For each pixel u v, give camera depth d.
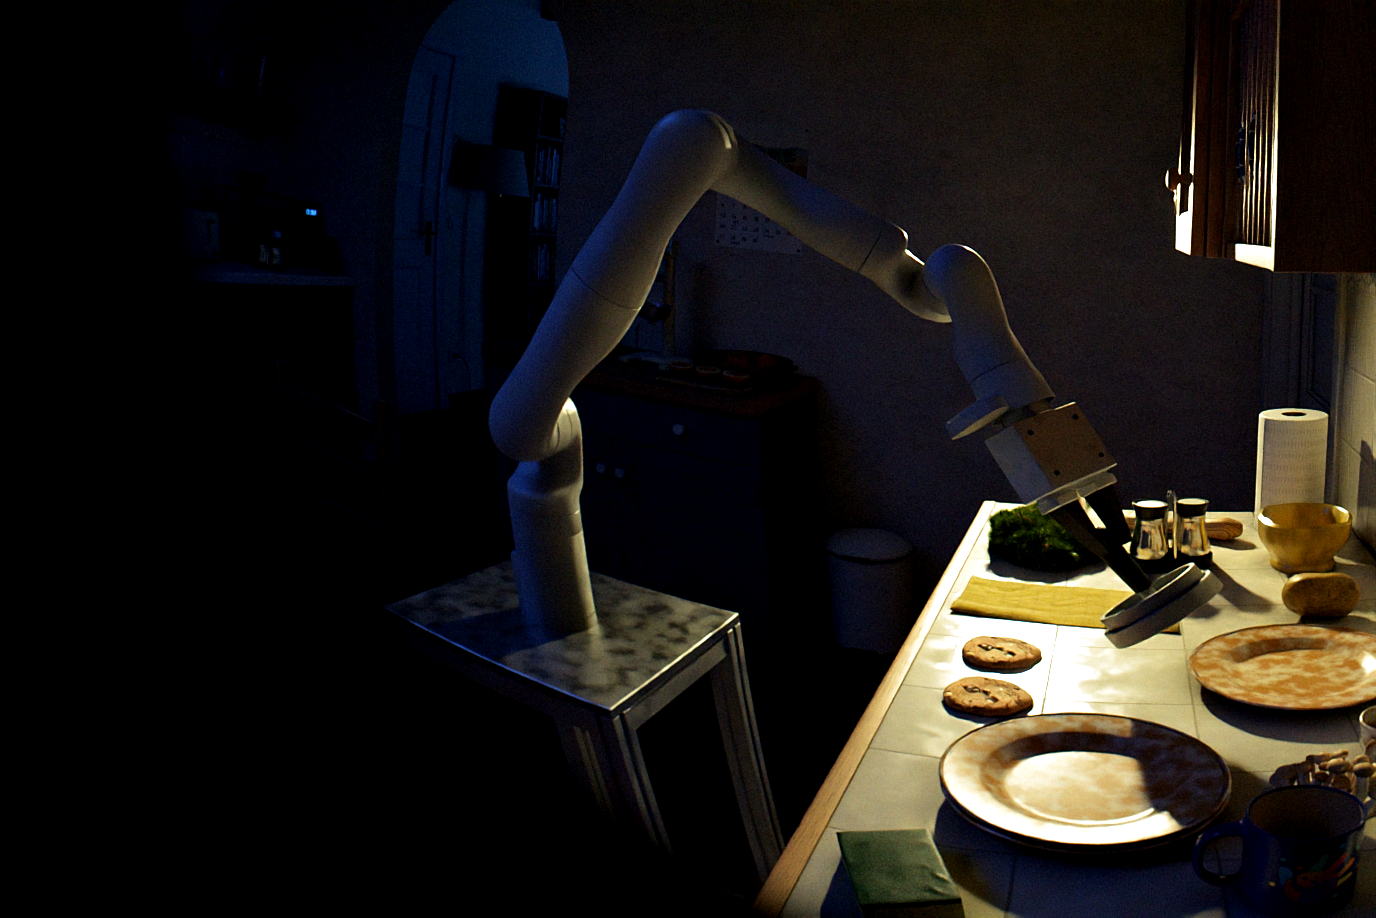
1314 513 1.285
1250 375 2.621
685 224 2.576
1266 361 2.525
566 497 0.758
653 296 2.506
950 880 0.374
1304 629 0.927
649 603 0.840
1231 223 1.182
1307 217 0.755
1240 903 0.398
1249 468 2.548
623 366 2.126
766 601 1.883
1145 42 2.841
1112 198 2.719
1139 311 2.643
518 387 0.746
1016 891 0.396
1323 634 0.912
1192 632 0.950
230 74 2.025
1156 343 2.624
